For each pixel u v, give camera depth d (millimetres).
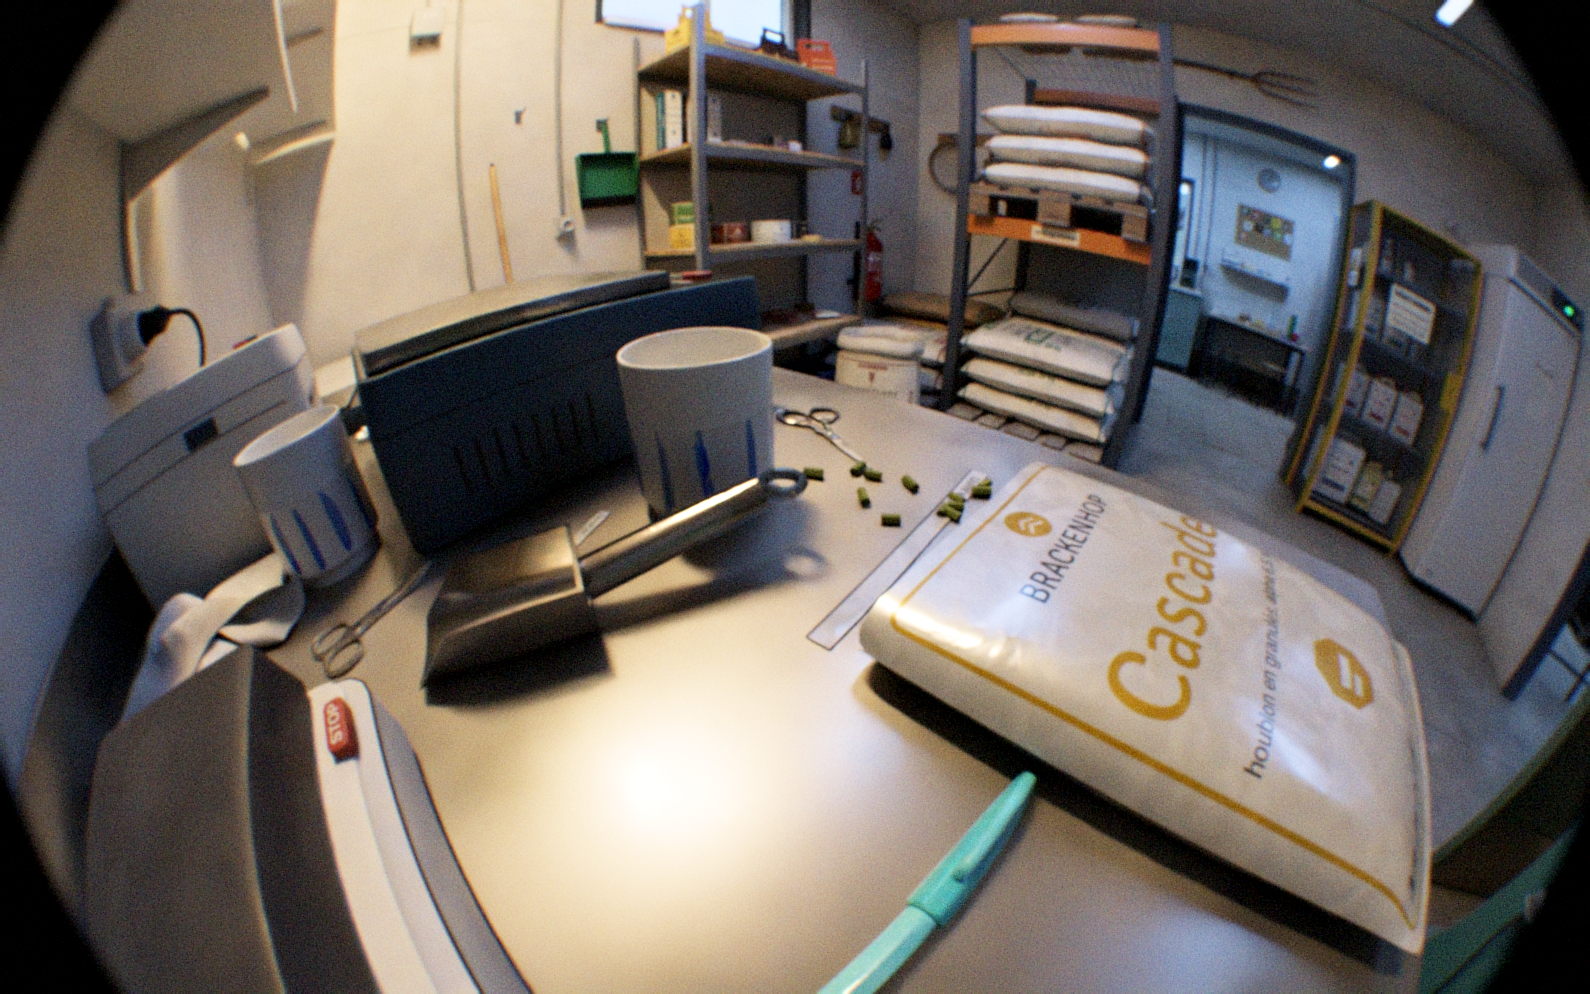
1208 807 87
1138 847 104
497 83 1044
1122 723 113
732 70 1477
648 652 185
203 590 162
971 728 153
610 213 1621
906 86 2538
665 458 230
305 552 181
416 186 1031
